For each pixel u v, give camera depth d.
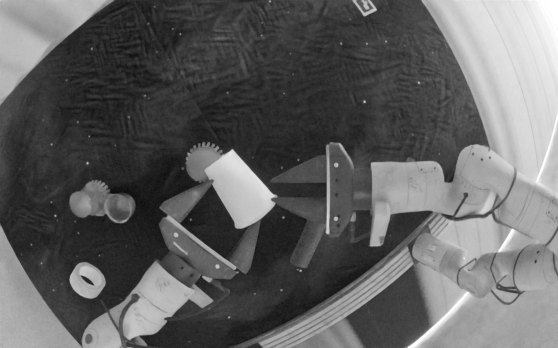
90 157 0.662
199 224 0.655
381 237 0.273
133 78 0.669
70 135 0.664
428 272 1.425
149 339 0.639
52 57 0.674
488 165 0.197
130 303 0.267
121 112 0.666
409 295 1.419
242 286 0.648
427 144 0.661
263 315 0.644
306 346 1.410
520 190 0.151
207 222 0.655
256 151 0.662
